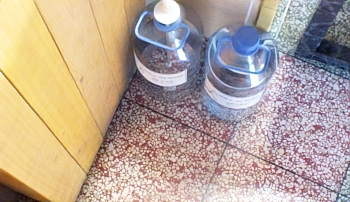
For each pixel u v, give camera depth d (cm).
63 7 76.3
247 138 129.5
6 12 60.5
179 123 131.0
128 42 120.3
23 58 69.2
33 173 88.9
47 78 79.9
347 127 130.4
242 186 125.4
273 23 140.6
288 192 124.9
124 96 133.6
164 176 126.4
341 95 133.3
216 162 127.5
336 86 134.2
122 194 124.9
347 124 130.6
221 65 104.0
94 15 91.1
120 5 103.9
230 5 112.8
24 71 70.9
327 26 118.7
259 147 128.7
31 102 77.1
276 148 128.6
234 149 128.6
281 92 133.7
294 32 139.6
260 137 129.6
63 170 105.7
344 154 128.0
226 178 126.1
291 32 139.6
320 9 113.7
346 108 132.1
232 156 128.0
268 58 104.1
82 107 103.0
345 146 128.7
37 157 88.1
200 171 126.8
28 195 119.1
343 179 125.9
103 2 93.1
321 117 131.3
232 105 118.0
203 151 128.5
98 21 94.1
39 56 74.0
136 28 106.7
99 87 109.9
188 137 129.7
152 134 130.1
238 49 104.0
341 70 135.7
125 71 127.4
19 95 72.3
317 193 124.7
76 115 101.0
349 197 124.4
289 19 141.0
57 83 84.8
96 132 120.6
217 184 125.6
